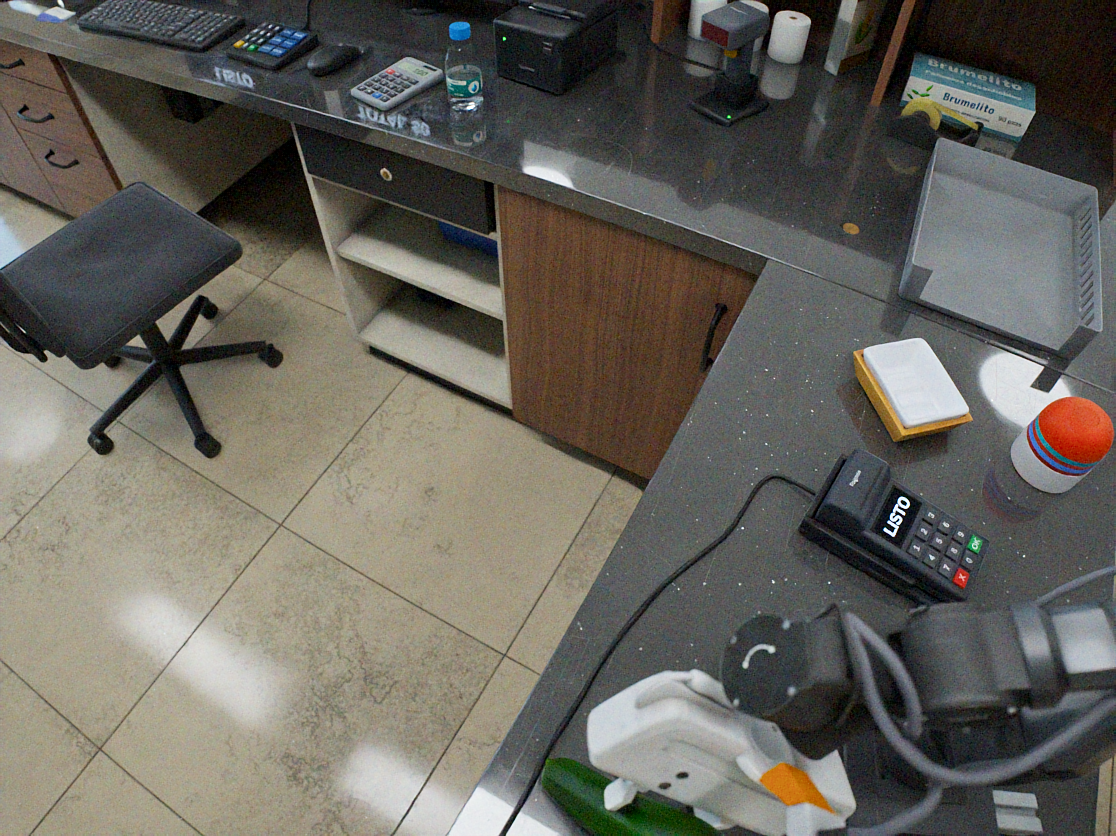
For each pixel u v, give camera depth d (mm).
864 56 1304
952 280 951
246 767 1311
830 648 357
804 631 371
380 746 1340
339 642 1467
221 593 1530
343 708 1384
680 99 1235
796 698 359
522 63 1226
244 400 1851
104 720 1357
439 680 1420
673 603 690
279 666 1434
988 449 788
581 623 680
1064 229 1024
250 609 1509
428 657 1449
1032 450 739
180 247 1534
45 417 1826
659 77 1282
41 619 1485
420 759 1326
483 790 589
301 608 1512
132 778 1292
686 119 1194
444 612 1507
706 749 419
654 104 1224
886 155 1139
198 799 1272
